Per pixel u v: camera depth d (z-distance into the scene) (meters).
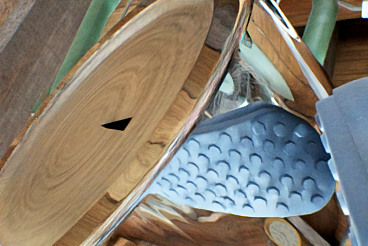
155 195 0.075
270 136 0.085
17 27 0.799
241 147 0.081
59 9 0.883
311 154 0.092
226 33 0.086
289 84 0.091
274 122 0.086
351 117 0.072
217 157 0.079
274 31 0.093
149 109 0.098
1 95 0.766
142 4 0.147
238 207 0.082
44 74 0.845
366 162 0.059
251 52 0.085
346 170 0.061
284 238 0.088
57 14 0.878
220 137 0.079
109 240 0.074
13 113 0.784
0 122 0.762
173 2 0.131
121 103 0.113
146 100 0.102
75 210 0.093
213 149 0.078
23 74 0.805
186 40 0.108
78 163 0.109
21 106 0.799
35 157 0.138
